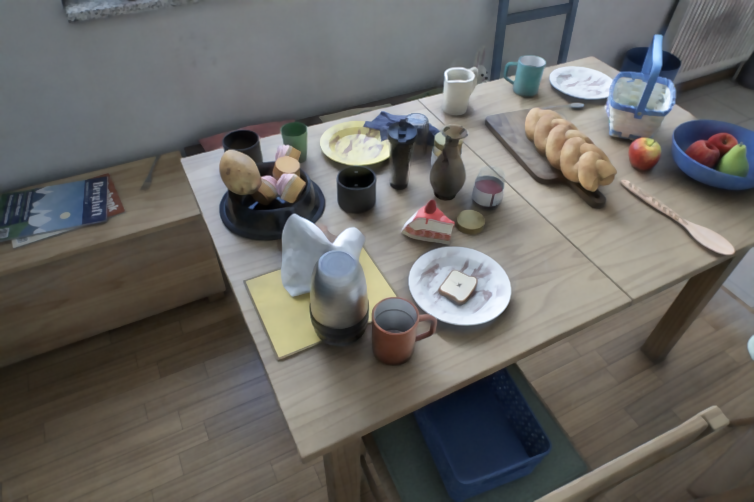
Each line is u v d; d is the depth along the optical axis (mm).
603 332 1866
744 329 1892
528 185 1258
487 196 1158
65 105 1583
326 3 1753
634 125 1351
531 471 1040
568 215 1184
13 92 1495
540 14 2133
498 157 1336
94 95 1602
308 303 982
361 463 1322
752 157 1305
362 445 1300
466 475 1031
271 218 1089
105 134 1697
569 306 998
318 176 1261
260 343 921
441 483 1026
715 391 1711
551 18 2269
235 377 1701
